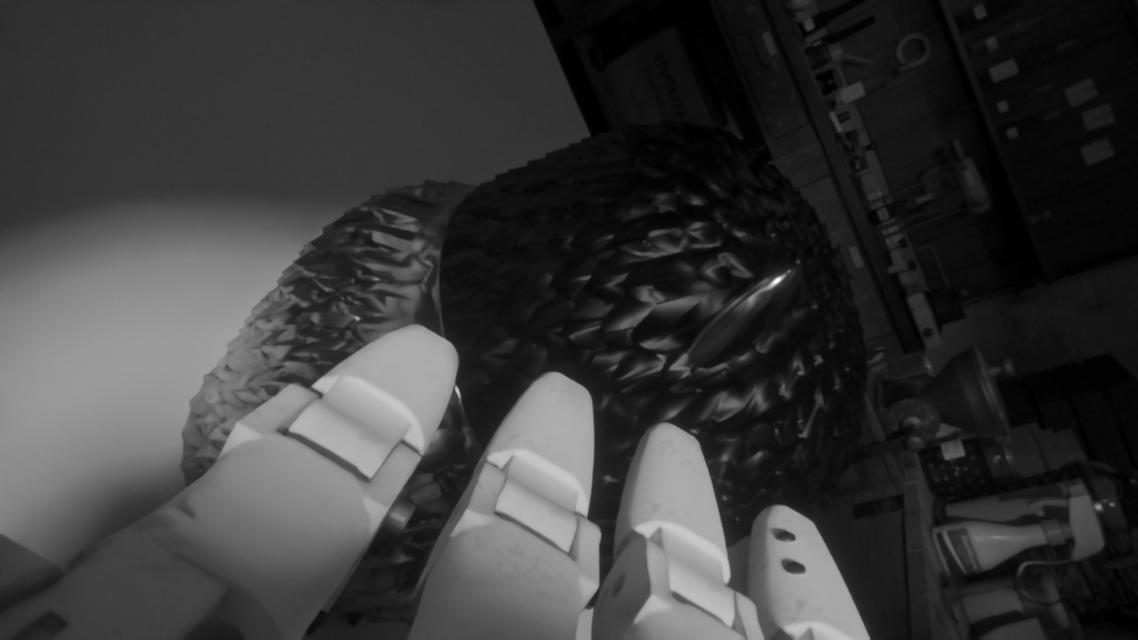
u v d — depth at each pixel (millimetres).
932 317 2483
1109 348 2747
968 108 2604
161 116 315
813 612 89
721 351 170
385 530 200
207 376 283
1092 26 2496
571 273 180
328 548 54
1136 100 2501
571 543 76
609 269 178
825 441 192
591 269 180
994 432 850
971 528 1020
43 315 247
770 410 177
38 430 234
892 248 2778
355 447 68
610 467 184
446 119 519
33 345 241
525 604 59
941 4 2520
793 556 100
